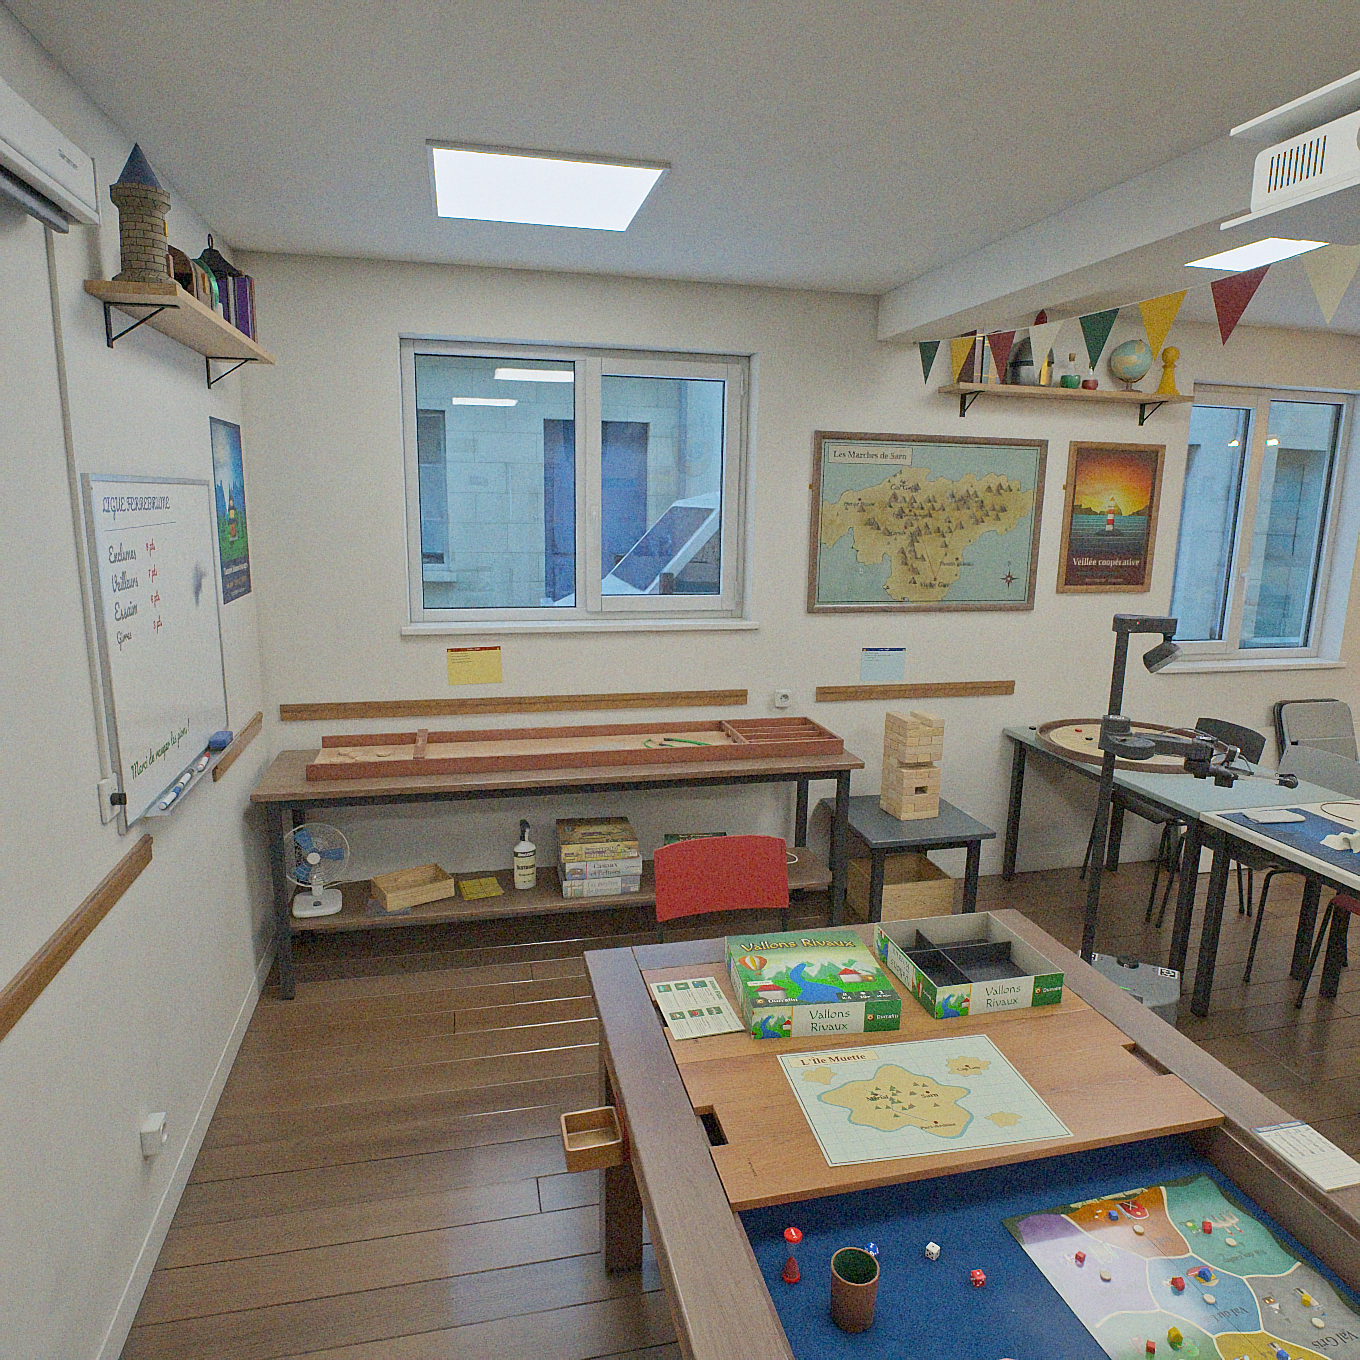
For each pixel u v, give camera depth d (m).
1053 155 2.199
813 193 2.521
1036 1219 1.428
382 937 3.714
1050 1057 1.700
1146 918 3.963
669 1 1.545
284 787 3.113
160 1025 2.235
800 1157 1.431
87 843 1.844
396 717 3.646
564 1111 2.681
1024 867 4.481
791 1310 1.262
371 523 3.483
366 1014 3.161
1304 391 4.483
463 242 3.073
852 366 3.800
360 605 3.532
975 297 3.068
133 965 2.072
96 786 1.900
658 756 3.468
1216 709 4.577
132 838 2.095
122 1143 1.962
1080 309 3.943
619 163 2.281
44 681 1.676
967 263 3.109
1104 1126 1.510
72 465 1.805
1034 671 4.286
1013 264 2.852
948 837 3.696
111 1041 1.927
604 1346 1.929
